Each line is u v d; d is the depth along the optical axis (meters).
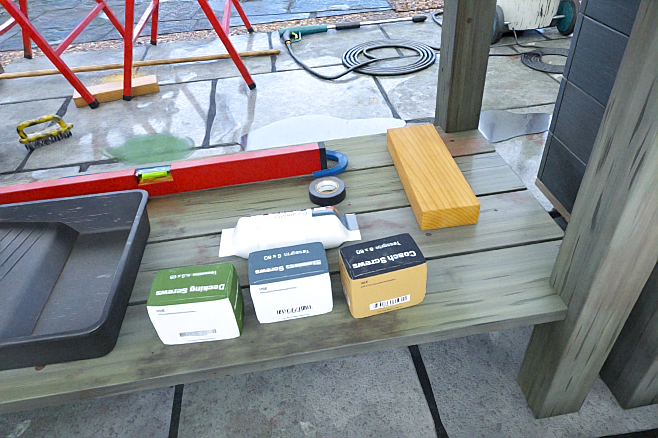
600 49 0.813
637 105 0.416
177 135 1.502
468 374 0.775
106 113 1.663
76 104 1.711
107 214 0.734
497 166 0.828
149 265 0.682
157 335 0.581
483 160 0.846
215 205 0.788
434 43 2.020
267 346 0.558
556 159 0.996
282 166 0.825
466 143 0.896
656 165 0.422
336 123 1.496
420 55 1.890
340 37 2.162
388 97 1.629
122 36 2.211
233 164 0.806
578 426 0.697
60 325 0.599
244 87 1.772
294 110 1.592
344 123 1.492
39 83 1.936
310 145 0.826
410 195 0.745
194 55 2.086
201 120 1.576
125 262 0.595
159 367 0.544
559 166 0.989
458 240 0.683
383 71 1.782
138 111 1.661
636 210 0.455
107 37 2.381
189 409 0.758
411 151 0.813
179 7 2.761
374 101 1.608
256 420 0.736
